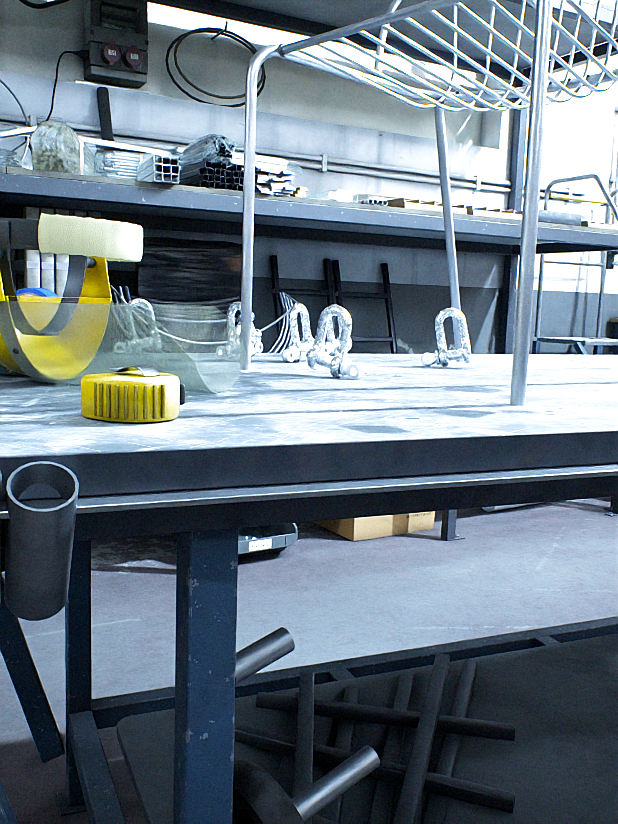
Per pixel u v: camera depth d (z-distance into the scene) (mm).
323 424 668
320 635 2192
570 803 1156
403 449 613
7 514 486
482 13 3300
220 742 637
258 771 682
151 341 1385
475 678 1535
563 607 2454
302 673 1381
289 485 577
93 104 3114
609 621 1885
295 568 2734
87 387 649
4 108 2962
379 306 3883
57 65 3057
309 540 3059
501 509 3589
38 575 511
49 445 538
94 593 2447
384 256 3860
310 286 3684
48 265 2421
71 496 509
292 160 3558
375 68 1285
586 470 664
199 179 2505
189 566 608
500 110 1252
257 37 3560
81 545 1365
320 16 3394
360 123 3870
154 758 1236
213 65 3479
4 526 541
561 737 1333
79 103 3089
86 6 3148
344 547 2985
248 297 1151
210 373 1089
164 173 2393
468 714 1399
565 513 3585
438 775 1137
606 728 1367
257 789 665
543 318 4420
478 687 1499
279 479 576
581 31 3476
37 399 768
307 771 1093
